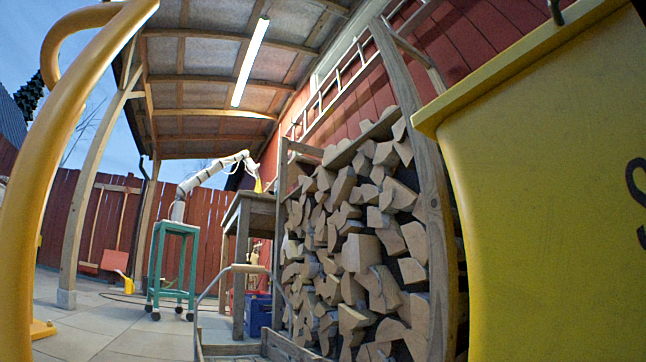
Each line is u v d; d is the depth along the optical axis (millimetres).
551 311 95
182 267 1716
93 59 259
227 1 1218
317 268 817
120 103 1311
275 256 1188
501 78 147
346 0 1319
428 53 755
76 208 1033
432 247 367
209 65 1878
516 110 141
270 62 2025
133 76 1376
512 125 149
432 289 349
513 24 325
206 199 3471
